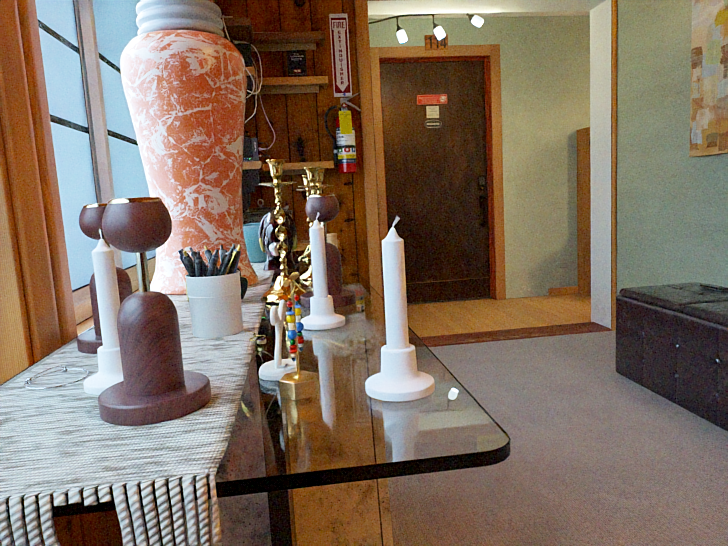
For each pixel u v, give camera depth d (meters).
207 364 0.685
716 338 2.116
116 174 1.605
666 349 2.409
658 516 1.614
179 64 1.156
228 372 0.648
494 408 2.476
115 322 0.609
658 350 2.463
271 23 3.168
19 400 0.591
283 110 3.234
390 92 4.666
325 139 3.285
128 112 1.774
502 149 4.750
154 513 0.379
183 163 1.205
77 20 1.475
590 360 3.071
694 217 2.876
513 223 4.843
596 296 3.820
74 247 1.354
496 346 3.447
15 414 0.550
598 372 2.869
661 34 3.025
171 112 1.177
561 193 4.866
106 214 0.508
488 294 4.987
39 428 0.510
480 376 2.910
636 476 1.839
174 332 0.537
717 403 2.138
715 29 2.594
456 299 4.984
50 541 0.373
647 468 1.886
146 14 1.193
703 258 2.832
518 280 4.913
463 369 3.040
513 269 4.894
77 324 1.213
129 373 0.524
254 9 3.147
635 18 3.235
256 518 1.126
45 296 0.831
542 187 4.837
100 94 1.503
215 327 0.818
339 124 3.167
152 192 1.254
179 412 0.515
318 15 3.195
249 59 2.841
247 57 2.839
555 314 4.213
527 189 4.822
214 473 0.383
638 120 3.276
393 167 4.746
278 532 0.951
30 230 0.803
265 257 1.784
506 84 4.687
